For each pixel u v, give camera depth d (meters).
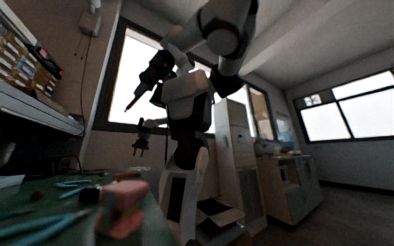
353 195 2.193
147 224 0.183
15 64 0.510
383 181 2.242
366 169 2.417
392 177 2.171
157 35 1.618
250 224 1.180
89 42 0.965
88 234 0.162
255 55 2.090
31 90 0.392
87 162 0.894
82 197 0.268
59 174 0.639
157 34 1.621
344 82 2.815
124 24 1.398
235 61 0.335
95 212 0.222
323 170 2.946
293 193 1.359
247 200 1.271
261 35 2.030
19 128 0.657
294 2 1.609
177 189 0.408
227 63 0.355
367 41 2.198
